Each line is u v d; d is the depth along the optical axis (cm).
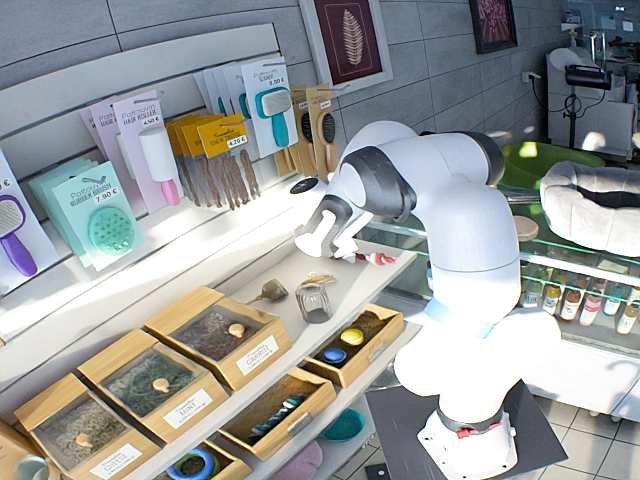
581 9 863.5
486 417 67.0
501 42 211.0
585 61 257.5
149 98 62.1
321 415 110.2
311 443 119.3
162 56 75.0
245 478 93.2
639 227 90.1
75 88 64.4
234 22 86.3
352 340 123.2
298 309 103.2
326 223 79.1
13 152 60.0
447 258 50.2
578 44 383.6
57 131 65.1
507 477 66.3
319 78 112.7
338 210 73.8
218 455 96.5
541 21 280.7
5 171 48.8
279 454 99.6
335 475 141.1
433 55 158.5
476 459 66.6
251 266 114.8
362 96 131.7
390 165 50.0
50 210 65.2
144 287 90.6
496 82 221.4
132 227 67.6
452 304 52.9
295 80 107.9
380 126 60.6
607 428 133.4
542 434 73.6
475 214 46.6
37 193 62.5
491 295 50.3
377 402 90.2
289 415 100.1
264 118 81.2
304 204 94.9
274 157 108.8
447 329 54.4
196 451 93.3
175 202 72.8
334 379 117.4
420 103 160.9
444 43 163.0
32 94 58.6
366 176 50.4
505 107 243.0
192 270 99.8
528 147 225.7
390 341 129.6
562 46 358.4
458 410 65.9
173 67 78.0
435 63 161.5
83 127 68.7
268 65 75.5
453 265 50.0
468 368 54.5
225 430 104.1
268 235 116.2
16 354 69.2
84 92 66.1
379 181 50.0
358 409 143.2
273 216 115.4
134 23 68.8
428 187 50.6
